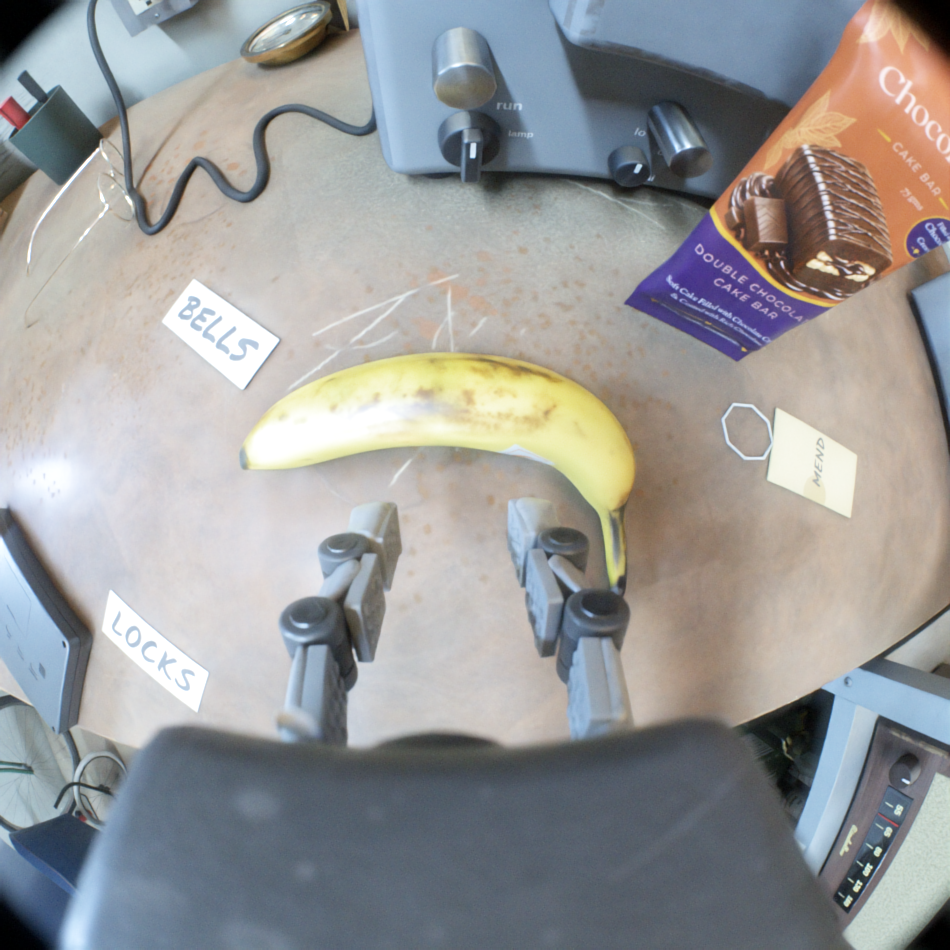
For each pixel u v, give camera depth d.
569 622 0.071
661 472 0.190
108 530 0.172
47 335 0.174
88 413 0.175
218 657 0.173
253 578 0.177
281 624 0.066
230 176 0.189
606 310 0.194
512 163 0.168
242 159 0.190
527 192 0.197
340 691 0.064
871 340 0.209
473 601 0.182
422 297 0.189
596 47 0.071
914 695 0.151
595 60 0.098
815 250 0.092
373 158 0.194
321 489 0.181
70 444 0.173
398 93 0.116
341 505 0.181
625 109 0.125
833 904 0.145
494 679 0.180
